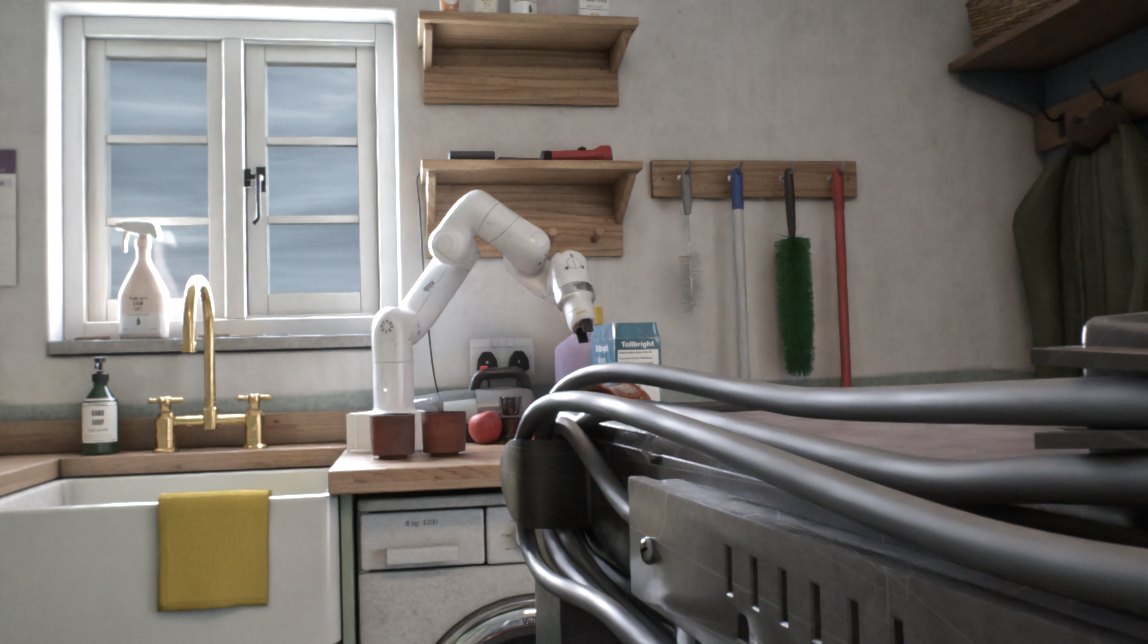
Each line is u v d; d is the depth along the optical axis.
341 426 2.162
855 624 0.148
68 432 2.068
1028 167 2.490
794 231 2.296
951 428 0.319
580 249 2.269
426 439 1.755
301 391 2.170
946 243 2.443
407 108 2.237
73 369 2.094
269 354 2.163
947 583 0.126
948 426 0.328
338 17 2.275
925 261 2.431
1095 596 0.101
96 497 1.929
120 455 1.961
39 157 2.102
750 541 0.181
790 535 0.166
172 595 1.530
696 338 2.325
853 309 2.393
